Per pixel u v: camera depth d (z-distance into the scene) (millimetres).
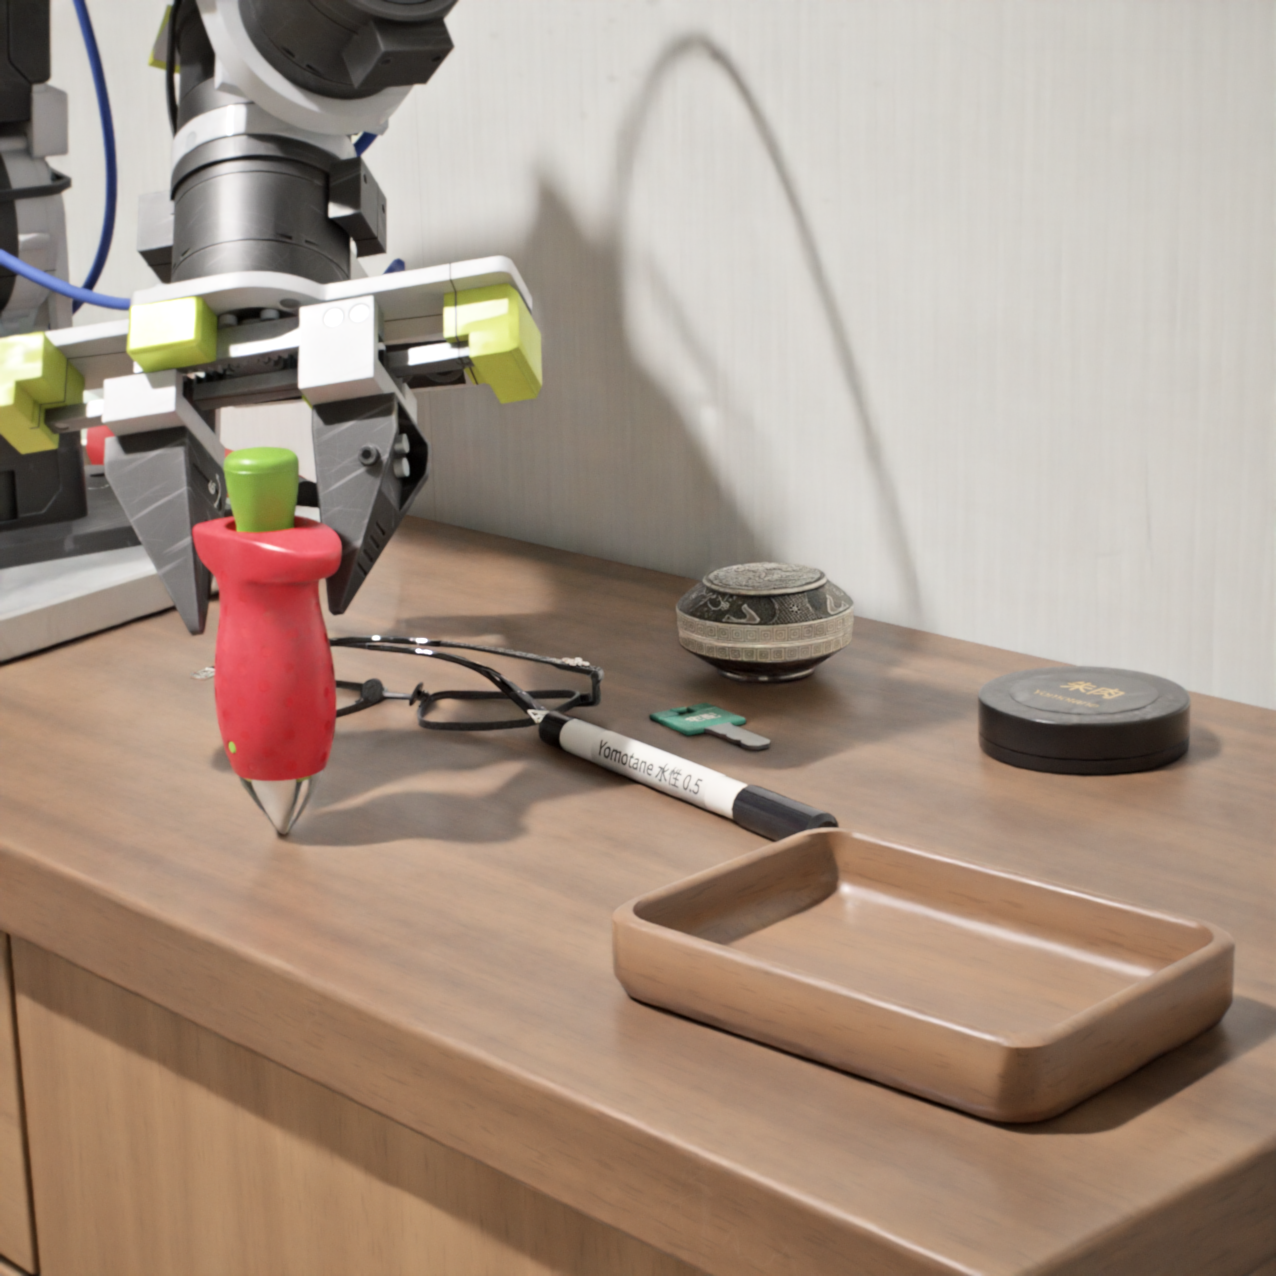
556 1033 643
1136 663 941
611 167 1090
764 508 1063
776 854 701
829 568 1043
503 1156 633
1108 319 921
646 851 767
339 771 848
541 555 1131
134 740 887
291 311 801
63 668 976
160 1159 781
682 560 1105
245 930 715
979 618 991
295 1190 729
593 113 1092
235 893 743
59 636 1005
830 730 876
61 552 1065
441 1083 646
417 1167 683
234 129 811
